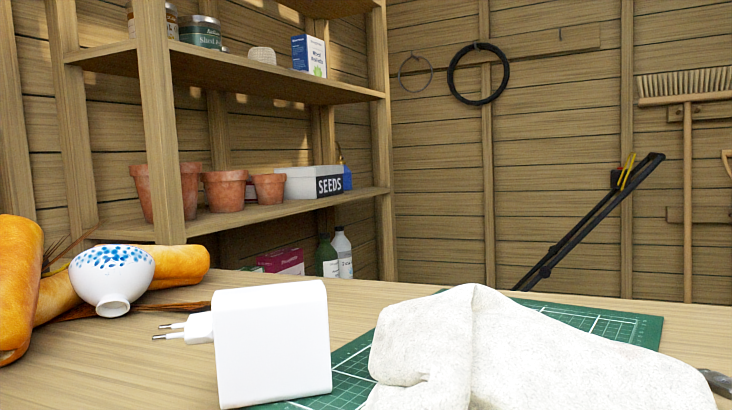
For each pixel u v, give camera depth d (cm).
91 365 38.9
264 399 30.1
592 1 201.0
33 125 98.7
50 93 101.8
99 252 49.3
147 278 52.3
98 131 111.6
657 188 198.4
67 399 33.3
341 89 150.6
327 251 164.8
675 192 195.7
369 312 48.6
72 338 45.5
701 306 45.4
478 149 228.6
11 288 39.6
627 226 200.8
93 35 110.6
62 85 96.4
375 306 50.5
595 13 201.0
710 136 188.5
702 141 189.9
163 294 59.6
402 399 23.1
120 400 32.7
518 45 209.6
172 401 32.2
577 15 204.0
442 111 234.1
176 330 46.2
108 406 32.0
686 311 44.3
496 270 231.3
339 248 179.7
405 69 233.3
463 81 228.1
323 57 167.2
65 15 96.0
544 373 25.7
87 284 48.7
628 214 200.1
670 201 196.8
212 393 33.1
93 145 110.5
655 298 203.1
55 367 38.9
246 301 29.4
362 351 38.2
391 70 236.5
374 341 31.0
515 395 23.9
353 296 54.5
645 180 199.9
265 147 168.2
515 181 222.8
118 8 116.4
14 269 40.9
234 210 118.4
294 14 184.9
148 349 41.7
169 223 87.9
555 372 26.0
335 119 213.8
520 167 221.1
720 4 182.6
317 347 30.5
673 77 180.4
